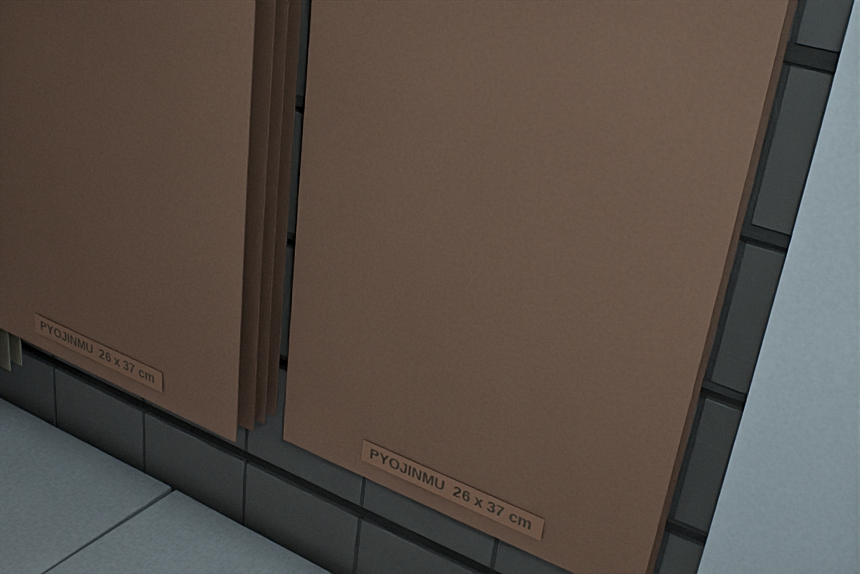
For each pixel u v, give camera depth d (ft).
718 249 1.712
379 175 2.007
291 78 2.136
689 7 1.611
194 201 2.172
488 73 1.820
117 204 2.298
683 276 1.756
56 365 3.025
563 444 1.979
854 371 1.605
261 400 2.413
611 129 1.735
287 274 2.420
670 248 1.750
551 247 1.863
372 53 1.931
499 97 1.823
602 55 1.702
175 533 2.657
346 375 2.211
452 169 1.919
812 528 1.720
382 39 1.911
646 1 1.642
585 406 1.927
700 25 1.610
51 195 2.407
